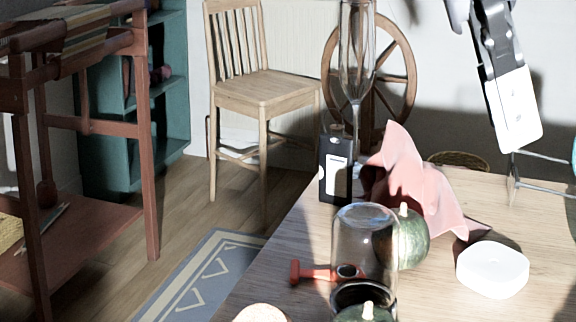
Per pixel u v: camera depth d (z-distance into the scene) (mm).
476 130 2888
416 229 700
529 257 729
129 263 2422
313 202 889
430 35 2865
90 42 1941
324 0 2940
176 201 2945
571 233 778
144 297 2207
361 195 891
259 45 3105
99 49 2008
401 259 696
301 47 3027
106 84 2768
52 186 2387
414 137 3013
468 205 869
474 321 619
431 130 2973
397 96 2997
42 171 2564
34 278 1746
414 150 840
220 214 2819
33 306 2116
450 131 2938
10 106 1635
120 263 2420
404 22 2896
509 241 769
